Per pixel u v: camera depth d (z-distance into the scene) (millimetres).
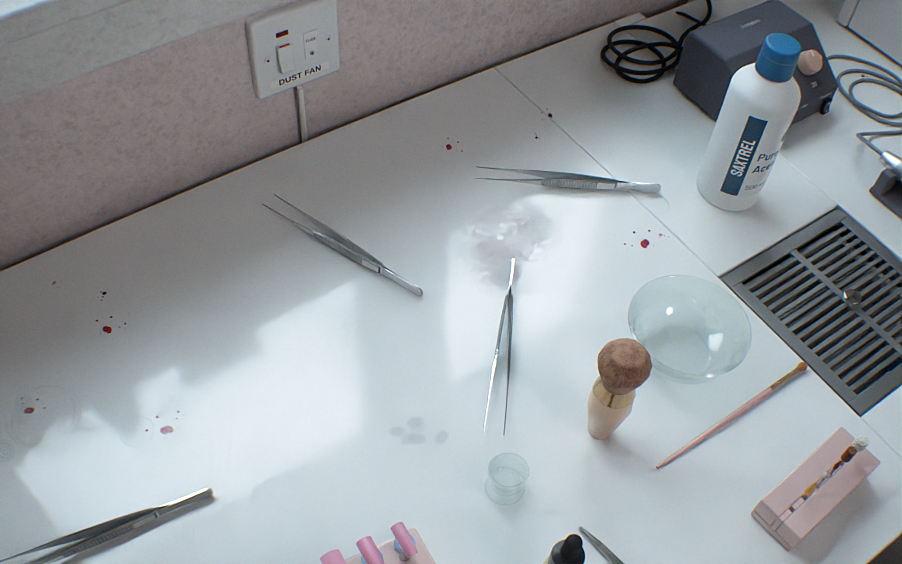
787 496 625
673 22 1014
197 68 757
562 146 876
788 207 838
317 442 670
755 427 690
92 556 607
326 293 755
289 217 806
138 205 828
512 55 984
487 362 719
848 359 760
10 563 600
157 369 703
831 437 656
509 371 704
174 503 623
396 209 816
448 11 880
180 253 776
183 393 691
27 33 610
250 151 863
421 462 663
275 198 820
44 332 720
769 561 622
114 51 683
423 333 734
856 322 759
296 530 626
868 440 632
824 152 889
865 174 872
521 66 950
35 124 701
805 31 892
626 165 863
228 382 699
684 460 671
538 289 766
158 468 651
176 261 771
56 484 638
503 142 876
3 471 642
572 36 1020
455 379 708
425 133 880
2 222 748
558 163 861
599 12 1016
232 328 730
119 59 691
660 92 934
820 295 776
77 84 698
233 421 678
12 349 709
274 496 642
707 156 815
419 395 698
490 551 622
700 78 893
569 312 752
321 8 776
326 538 624
